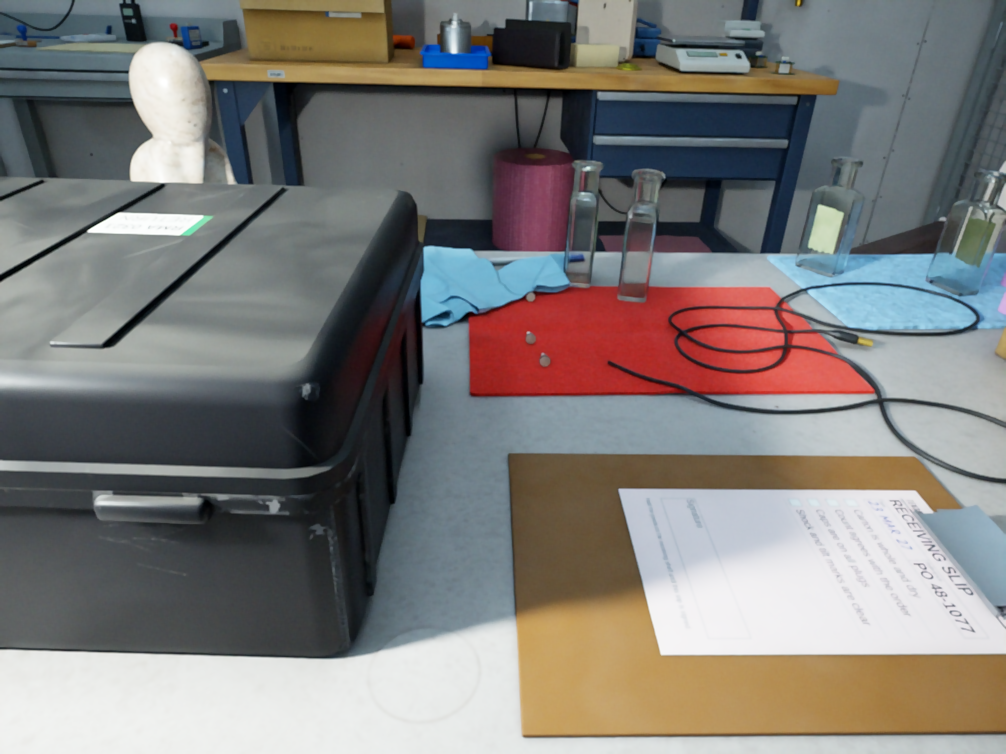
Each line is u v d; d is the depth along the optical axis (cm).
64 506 30.7
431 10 255.0
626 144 208.2
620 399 60.8
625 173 214.7
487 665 36.7
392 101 269.7
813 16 263.5
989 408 61.3
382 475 42.5
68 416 28.8
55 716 33.5
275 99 257.2
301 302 35.1
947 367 67.9
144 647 36.0
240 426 29.0
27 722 33.1
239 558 32.7
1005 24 260.5
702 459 52.8
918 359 69.2
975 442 56.5
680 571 42.4
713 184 282.7
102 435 29.3
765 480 50.8
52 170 268.6
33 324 32.1
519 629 38.4
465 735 33.2
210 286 36.6
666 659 37.0
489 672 36.3
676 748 33.0
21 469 29.8
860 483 50.8
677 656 37.1
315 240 43.5
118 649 36.2
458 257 89.9
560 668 36.3
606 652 37.2
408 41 246.4
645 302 78.8
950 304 80.9
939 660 37.4
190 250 40.5
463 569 42.6
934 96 280.7
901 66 274.3
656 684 35.6
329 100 268.2
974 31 269.5
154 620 34.9
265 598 34.0
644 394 61.5
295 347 30.8
